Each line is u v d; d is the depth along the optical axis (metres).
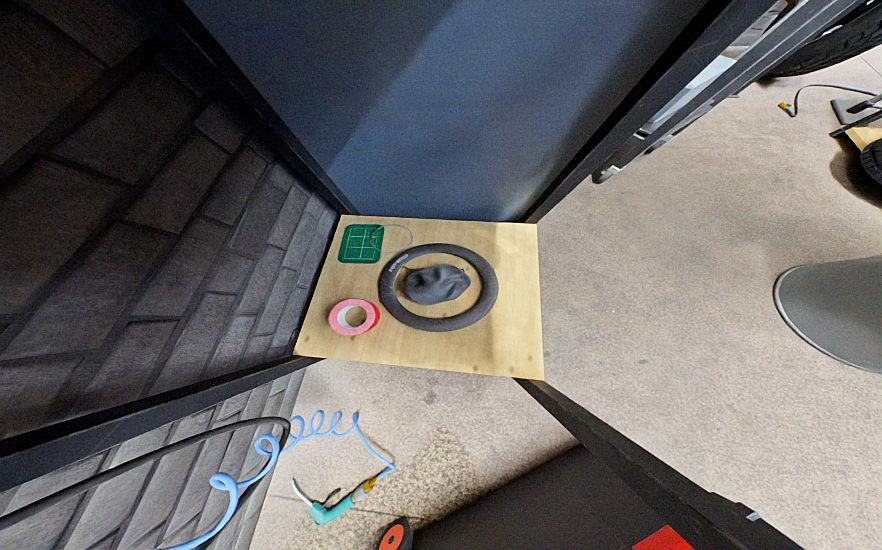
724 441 0.509
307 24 0.220
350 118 0.328
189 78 0.274
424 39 0.225
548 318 0.632
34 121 0.179
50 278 0.196
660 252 0.694
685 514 0.155
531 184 0.452
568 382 0.569
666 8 0.189
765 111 0.911
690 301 0.632
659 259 0.685
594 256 0.699
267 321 0.445
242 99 0.281
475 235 0.574
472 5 0.197
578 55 0.227
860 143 0.776
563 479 0.439
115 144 0.222
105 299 0.228
